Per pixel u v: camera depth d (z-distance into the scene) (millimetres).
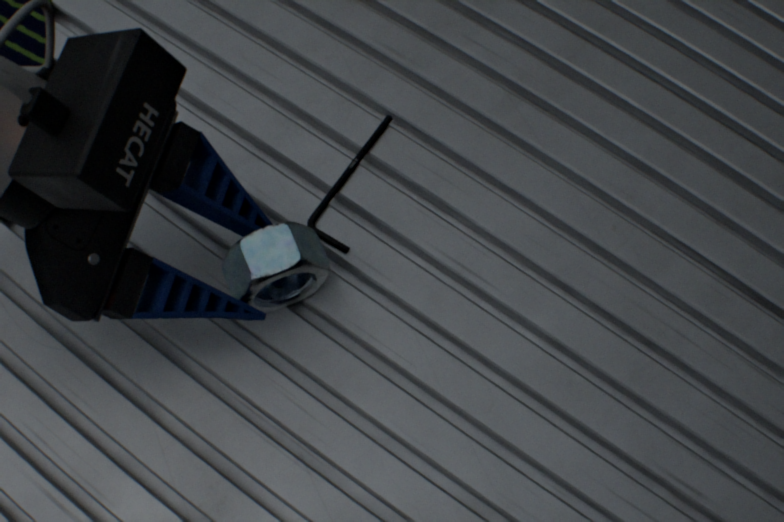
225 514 505
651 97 603
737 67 613
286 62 614
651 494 507
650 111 599
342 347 541
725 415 523
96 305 449
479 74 610
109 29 627
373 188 579
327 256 575
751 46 626
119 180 355
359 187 579
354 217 585
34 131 363
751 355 549
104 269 452
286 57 630
